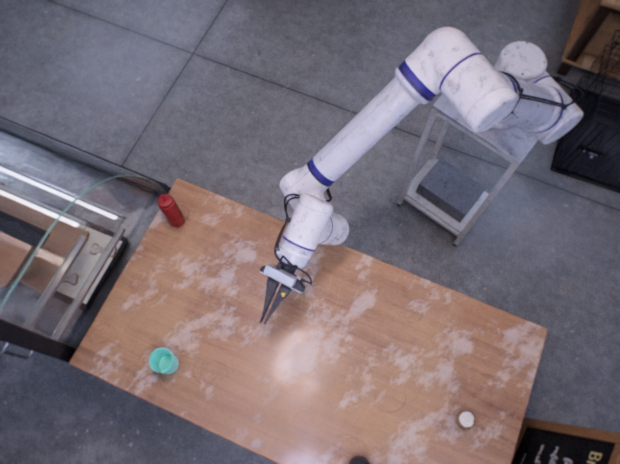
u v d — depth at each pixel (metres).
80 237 1.622
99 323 1.795
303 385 1.725
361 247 2.851
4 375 2.607
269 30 3.374
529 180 2.998
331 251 1.890
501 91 1.284
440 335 1.784
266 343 1.773
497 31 3.376
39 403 2.561
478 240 2.868
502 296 2.757
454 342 1.776
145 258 1.878
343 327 1.793
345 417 1.690
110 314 1.806
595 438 1.976
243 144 3.076
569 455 2.051
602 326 2.702
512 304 2.742
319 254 1.886
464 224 2.739
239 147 3.069
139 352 1.761
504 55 1.806
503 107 1.307
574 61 3.130
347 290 1.839
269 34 3.362
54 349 1.673
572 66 3.280
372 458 1.647
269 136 3.096
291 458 1.646
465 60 1.317
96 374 1.735
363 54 3.308
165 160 3.037
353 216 2.916
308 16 3.415
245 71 3.260
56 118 3.136
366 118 1.476
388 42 3.342
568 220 2.911
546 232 2.885
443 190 2.697
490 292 2.764
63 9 3.431
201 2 3.454
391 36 3.359
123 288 1.839
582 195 2.965
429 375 1.737
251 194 2.962
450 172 2.733
